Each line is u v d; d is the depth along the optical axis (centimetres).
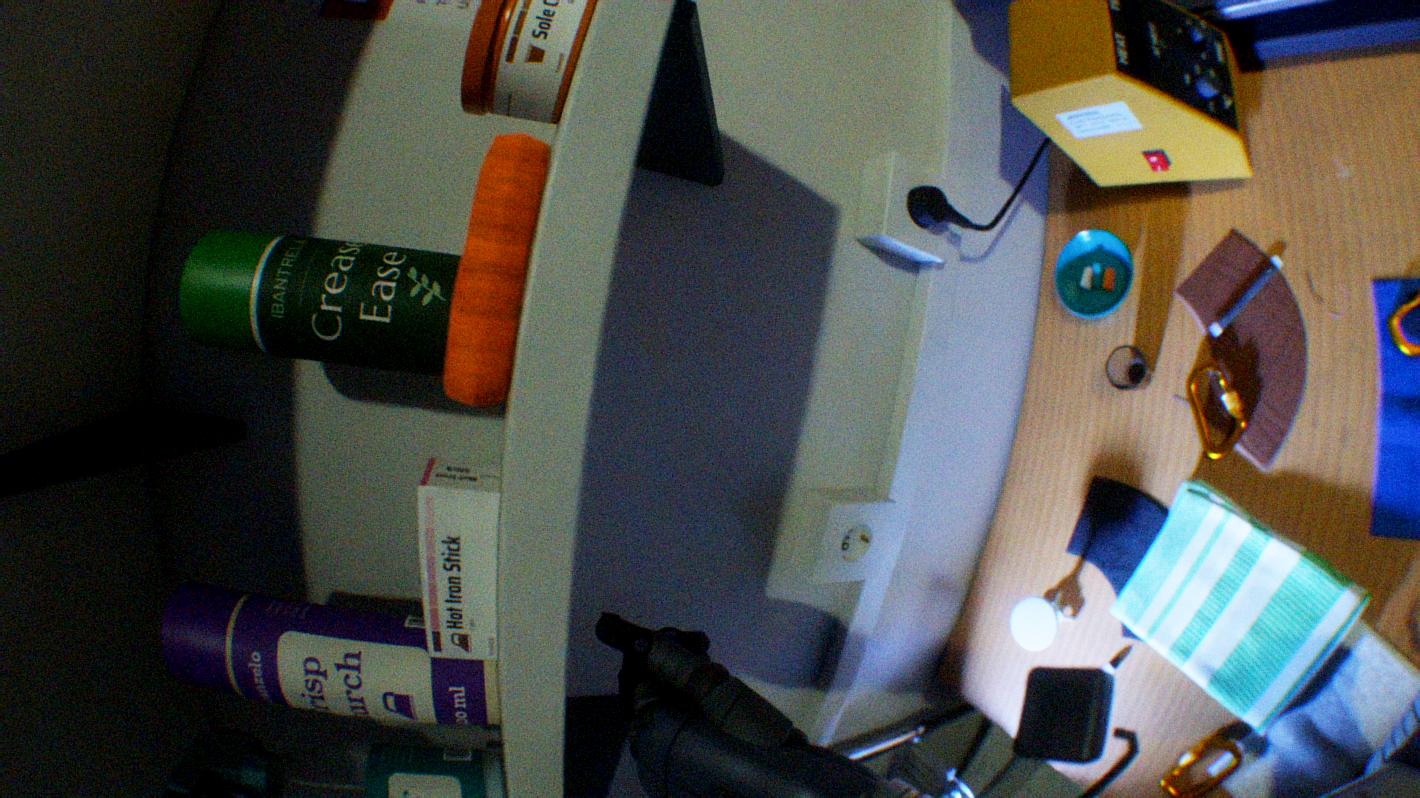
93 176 12.0
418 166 28.2
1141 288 42.0
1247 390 30.0
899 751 65.2
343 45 23.4
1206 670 27.5
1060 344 52.3
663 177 35.5
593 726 36.0
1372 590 15.1
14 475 7.5
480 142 29.6
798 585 47.6
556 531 13.1
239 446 25.3
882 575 48.9
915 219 40.1
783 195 39.7
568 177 11.6
